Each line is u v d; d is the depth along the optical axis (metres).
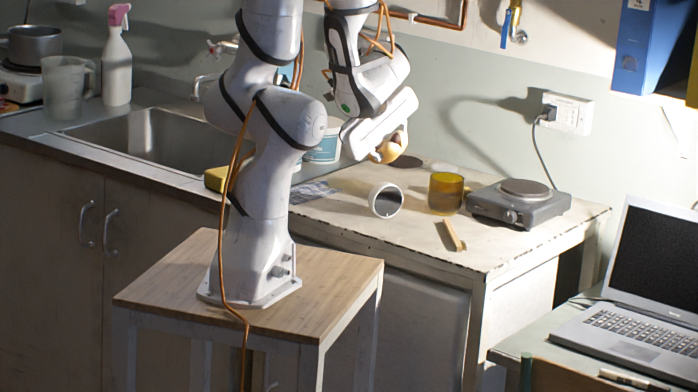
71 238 3.513
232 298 2.579
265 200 2.599
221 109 2.583
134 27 4.025
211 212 3.207
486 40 3.349
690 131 3.091
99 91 3.960
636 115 3.163
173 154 3.830
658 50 2.834
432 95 3.475
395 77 2.830
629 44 2.814
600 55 3.182
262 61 2.518
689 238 2.933
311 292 2.657
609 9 3.144
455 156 3.476
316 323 2.523
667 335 2.887
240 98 2.560
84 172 3.429
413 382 2.968
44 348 3.674
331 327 2.529
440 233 2.998
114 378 2.618
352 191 3.222
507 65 3.330
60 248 3.546
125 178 3.318
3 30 4.359
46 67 3.848
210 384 3.338
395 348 2.976
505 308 3.030
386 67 2.816
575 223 3.122
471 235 3.000
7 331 3.750
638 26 2.794
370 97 2.786
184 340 3.356
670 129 3.123
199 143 3.768
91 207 3.437
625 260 3.009
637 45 2.805
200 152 3.771
